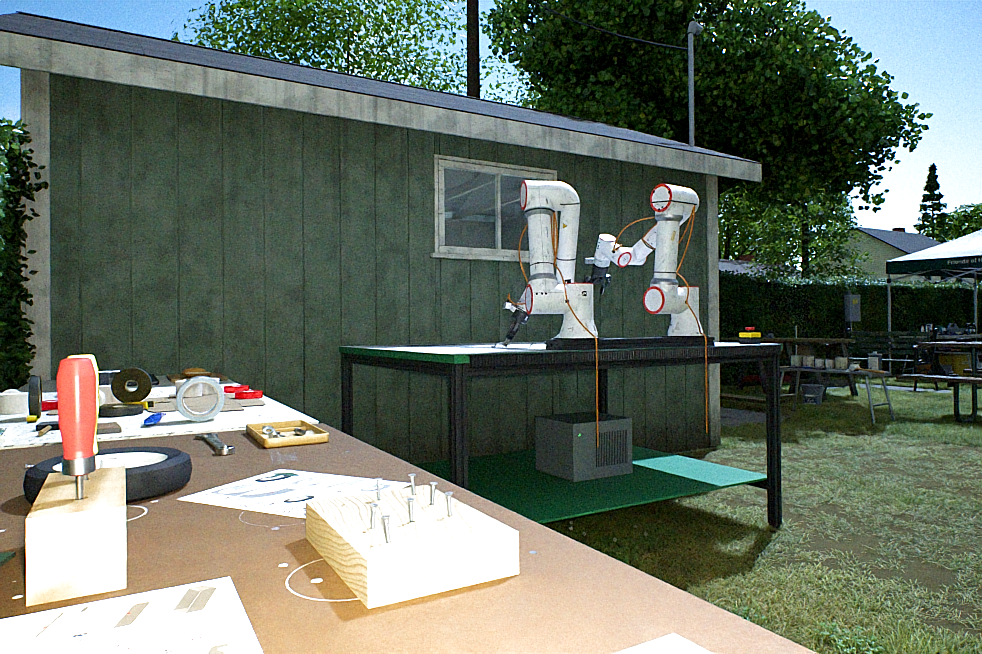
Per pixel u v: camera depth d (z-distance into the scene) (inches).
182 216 125.98
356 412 142.71
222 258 129.70
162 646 17.71
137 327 121.99
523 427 164.11
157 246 123.79
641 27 320.87
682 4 341.28
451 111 142.77
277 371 134.49
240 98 121.08
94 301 118.62
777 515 119.47
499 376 161.08
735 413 273.34
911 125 319.50
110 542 21.57
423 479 37.00
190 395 81.95
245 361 131.41
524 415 164.30
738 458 182.92
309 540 26.31
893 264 445.27
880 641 74.93
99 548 21.41
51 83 115.74
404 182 148.89
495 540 22.27
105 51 110.42
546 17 334.33
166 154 124.72
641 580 22.06
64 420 22.25
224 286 129.60
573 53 333.82
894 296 475.92
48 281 114.58
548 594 20.98
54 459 35.07
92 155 118.71
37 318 113.74
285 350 135.34
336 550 22.97
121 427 57.80
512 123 150.54
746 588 91.39
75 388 22.26
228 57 160.49
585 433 119.90
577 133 159.82
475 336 157.59
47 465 33.79
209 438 49.79
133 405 67.42
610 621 19.02
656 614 19.46
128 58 112.10
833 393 334.18
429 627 18.74
